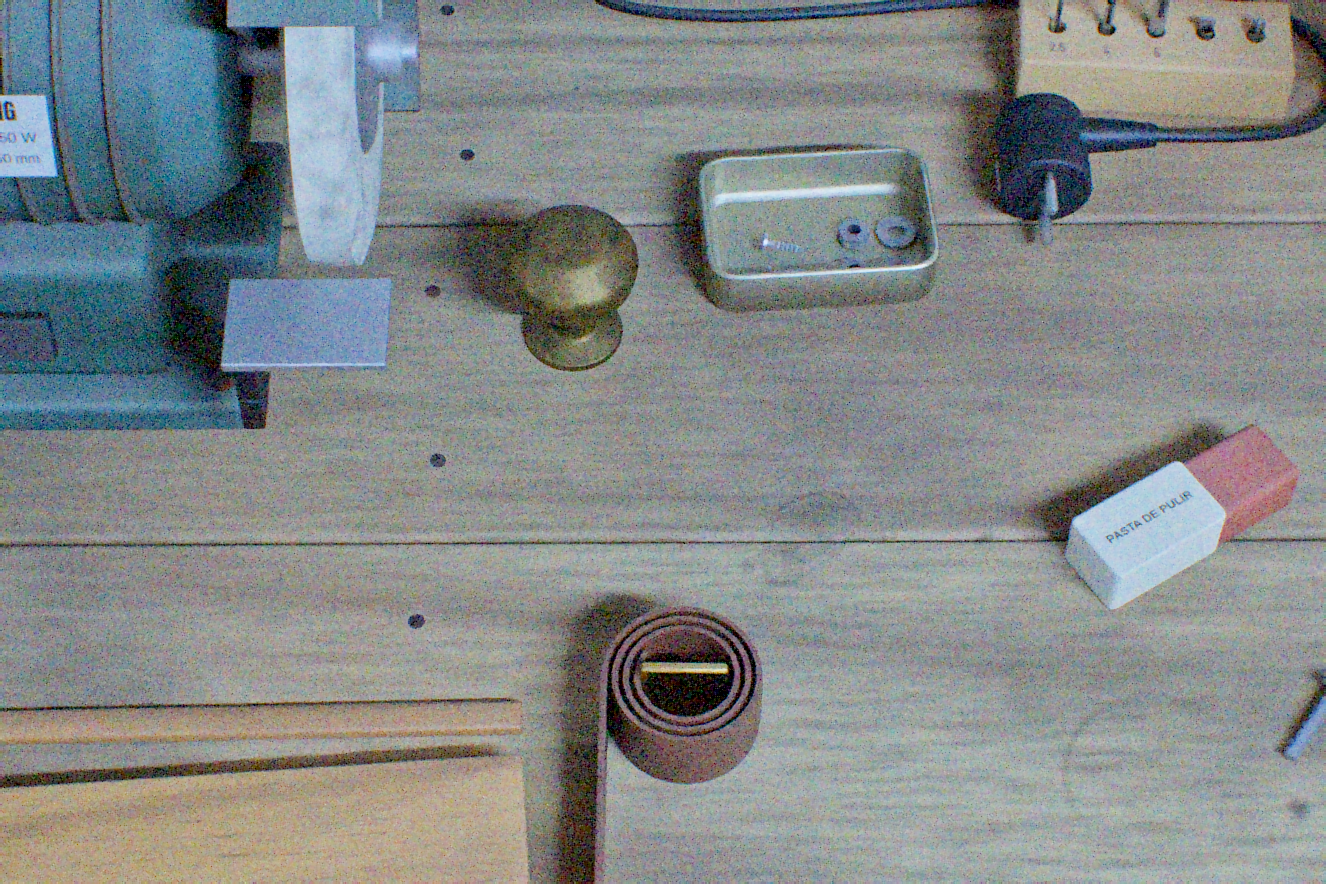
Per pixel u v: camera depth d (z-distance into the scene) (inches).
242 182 43.32
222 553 40.34
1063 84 44.70
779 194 44.00
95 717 38.52
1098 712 38.83
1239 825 37.82
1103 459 41.28
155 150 37.05
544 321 42.45
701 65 45.78
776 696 38.97
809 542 40.49
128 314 39.80
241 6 35.33
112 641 39.49
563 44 46.05
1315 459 41.28
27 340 39.91
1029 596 39.91
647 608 39.80
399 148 44.76
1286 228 43.80
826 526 40.60
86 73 36.53
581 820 37.87
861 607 39.81
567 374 42.18
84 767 38.34
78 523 40.64
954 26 46.28
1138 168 44.51
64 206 38.08
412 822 37.06
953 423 41.65
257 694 39.00
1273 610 39.78
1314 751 38.47
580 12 46.46
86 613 39.76
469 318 42.79
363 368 37.33
